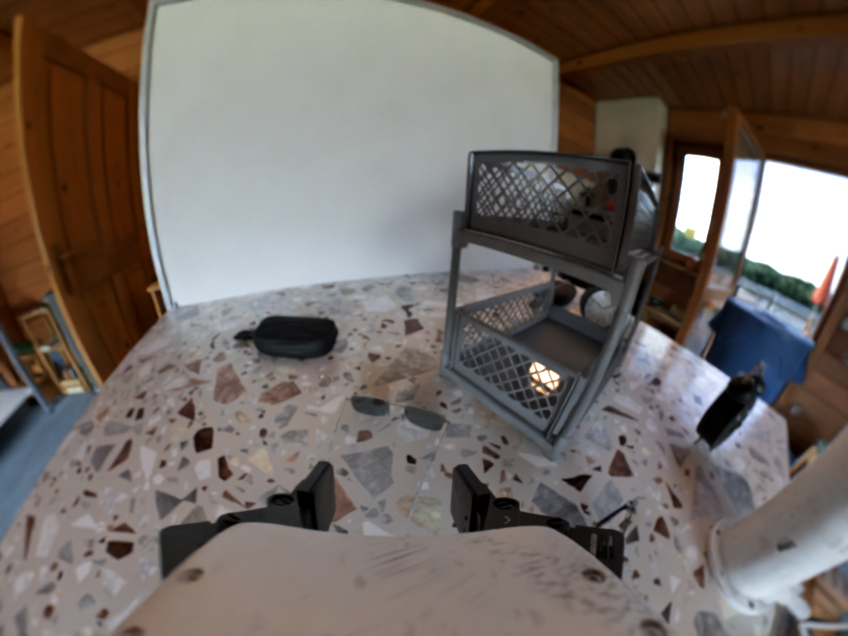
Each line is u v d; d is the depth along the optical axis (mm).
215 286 669
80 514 97
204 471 224
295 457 275
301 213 688
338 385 403
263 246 685
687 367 443
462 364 393
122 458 188
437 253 913
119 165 649
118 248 760
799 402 570
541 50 606
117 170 645
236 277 689
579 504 219
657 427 300
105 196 601
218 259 640
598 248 193
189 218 545
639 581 119
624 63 841
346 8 394
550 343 479
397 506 234
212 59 343
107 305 696
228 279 680
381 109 615
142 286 1004
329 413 349
